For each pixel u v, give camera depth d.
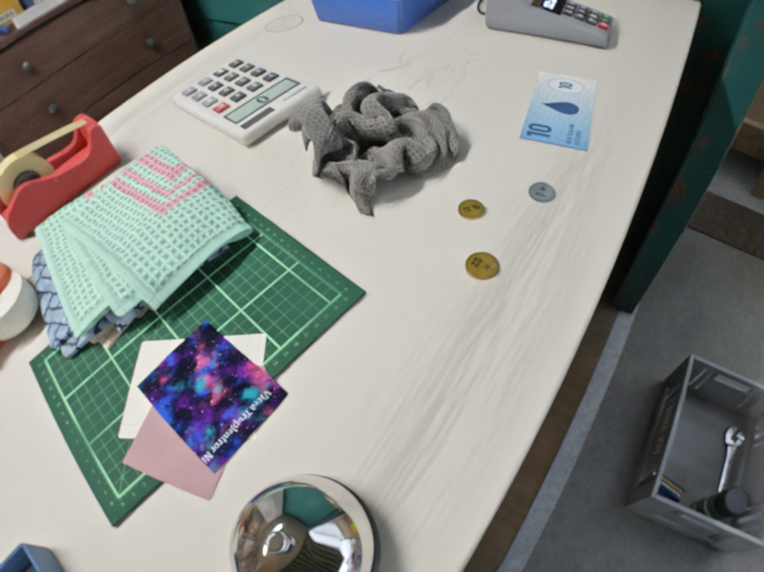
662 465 0.894
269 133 0.475
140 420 0.289
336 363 0.306
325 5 0.606
